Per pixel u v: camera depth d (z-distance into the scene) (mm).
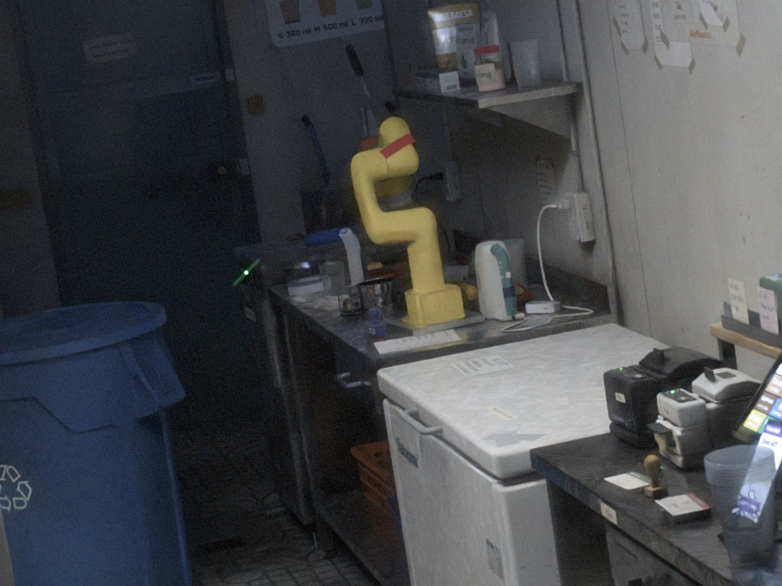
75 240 8487
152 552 6134
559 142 5371
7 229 8381
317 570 6351
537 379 4484
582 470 3458
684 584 3003
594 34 4948
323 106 8623
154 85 8479
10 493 6053
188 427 8646
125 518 6084
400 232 5205
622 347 4679
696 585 2956
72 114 8422
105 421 6006
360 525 6065
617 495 3279
